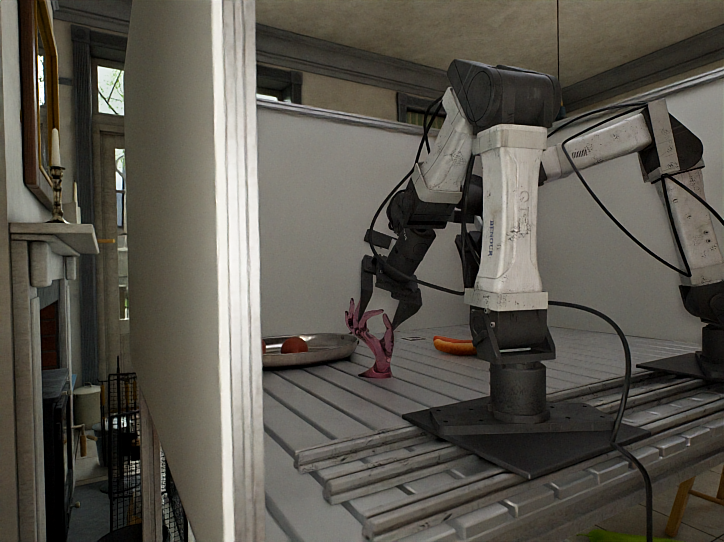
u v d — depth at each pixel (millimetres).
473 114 533
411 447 536
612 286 1367
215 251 277
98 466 2657
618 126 810
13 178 1240
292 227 1314
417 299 847
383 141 1468
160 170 503
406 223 758
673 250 1220
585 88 5318
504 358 509
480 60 4618
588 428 505
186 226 365
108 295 3690
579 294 1462
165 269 485
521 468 415
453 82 576
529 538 429
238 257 278
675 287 1218
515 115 515
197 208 323
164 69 455
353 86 4570
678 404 678
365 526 353
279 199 1294
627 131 804
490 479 407
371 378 870
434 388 791
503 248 520
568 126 1482
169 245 454
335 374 908
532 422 503
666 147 772
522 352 556
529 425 503
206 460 316
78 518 2089
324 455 481
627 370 453
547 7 3687
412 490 433
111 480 1585
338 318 1390
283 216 1300
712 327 793
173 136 414
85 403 3245
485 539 382
